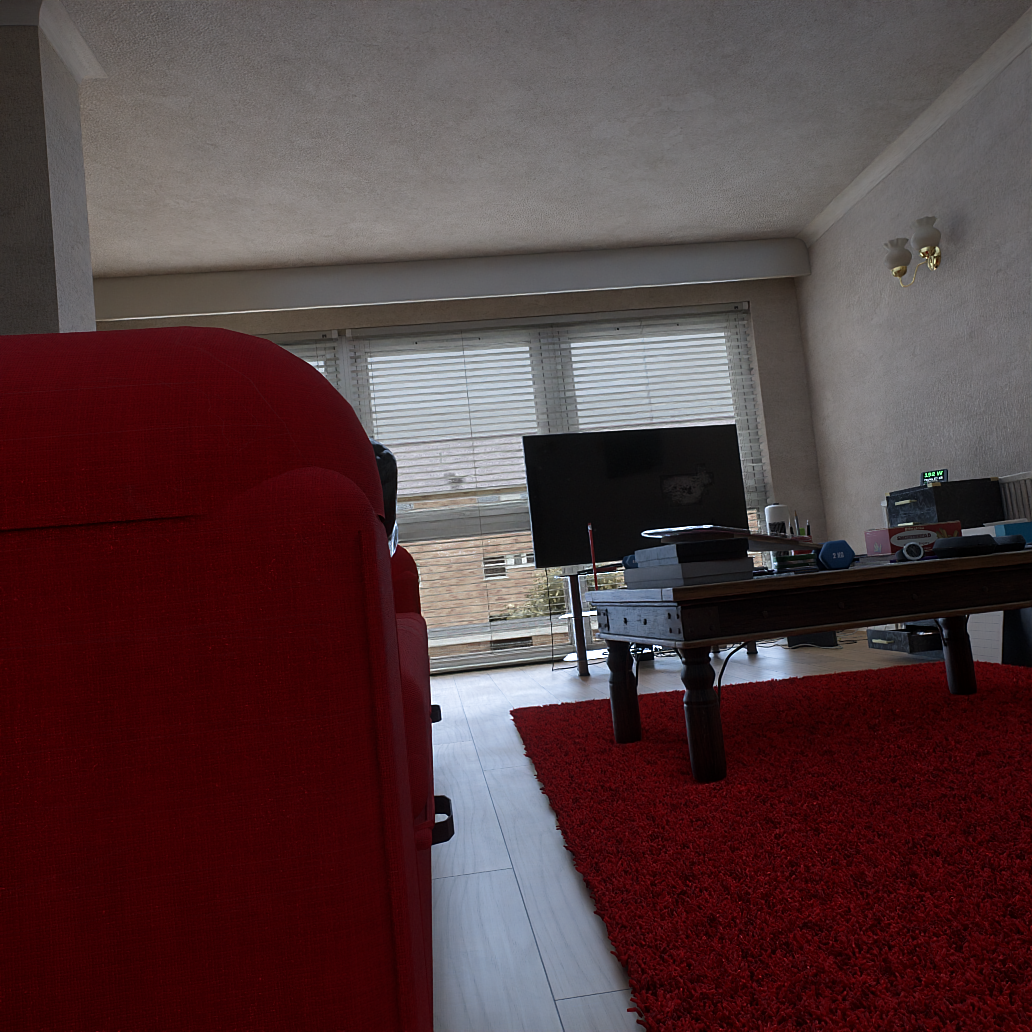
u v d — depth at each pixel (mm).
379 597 435
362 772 424
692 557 1871
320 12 2828
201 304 4818
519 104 3475
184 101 3237
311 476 439
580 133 3747
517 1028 934
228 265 4775
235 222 4263
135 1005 397
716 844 1394
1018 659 3128
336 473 453
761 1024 841
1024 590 2056
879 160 4293
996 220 3583
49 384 431
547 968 1069
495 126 3620
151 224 4199
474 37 3031
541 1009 970
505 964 1093
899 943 972
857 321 4726
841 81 3561
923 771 1716
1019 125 3413
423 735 663
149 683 411
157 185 3833
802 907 1113
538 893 1328
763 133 3917
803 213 4871
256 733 413
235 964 403
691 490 4626
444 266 4978
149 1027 397
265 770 412
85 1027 394
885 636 3630
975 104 3651
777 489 5296
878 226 4443
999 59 3469
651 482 4573
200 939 403
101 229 4203
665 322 5373
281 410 453
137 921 401
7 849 398
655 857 1338
